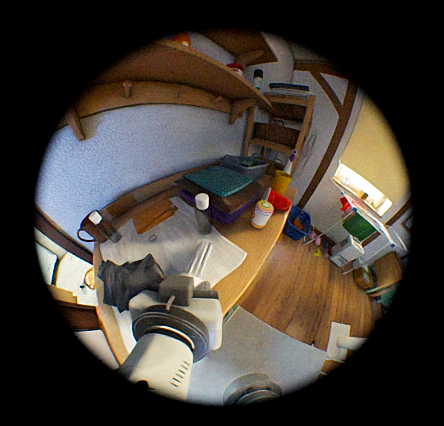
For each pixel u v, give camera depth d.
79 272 0.473
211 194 0.291
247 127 0.561
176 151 0.374
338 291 0.642
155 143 0.284
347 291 0.593
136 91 0.105
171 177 0.403
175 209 0.305
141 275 0.154
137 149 0.246
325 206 1.114
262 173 0.578
